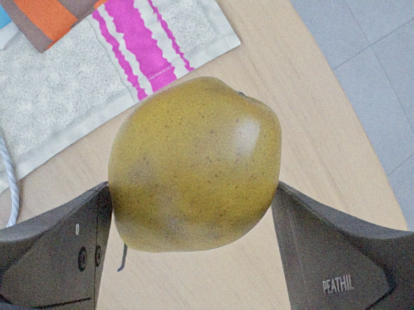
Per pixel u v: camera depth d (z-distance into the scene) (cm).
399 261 5.9
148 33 21.7
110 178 12.4
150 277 23.9
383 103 121.9
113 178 12.1
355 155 24.7
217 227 11.7
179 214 11.3
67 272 9.5
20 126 21.3
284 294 25.3
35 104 21.3
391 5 118.1
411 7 119.2
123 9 21.3
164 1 21.5
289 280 12.7
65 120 21.7
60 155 22.3
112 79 21.7
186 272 24.1
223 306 24.8
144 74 21.9
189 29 21.9
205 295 24.5
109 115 22.0
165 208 11.2
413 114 124.0
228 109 11.2
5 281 5.9
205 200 11.1
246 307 25.0
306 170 24.3
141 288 23.9
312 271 10.3
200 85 11.7
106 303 23.8
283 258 13.5
